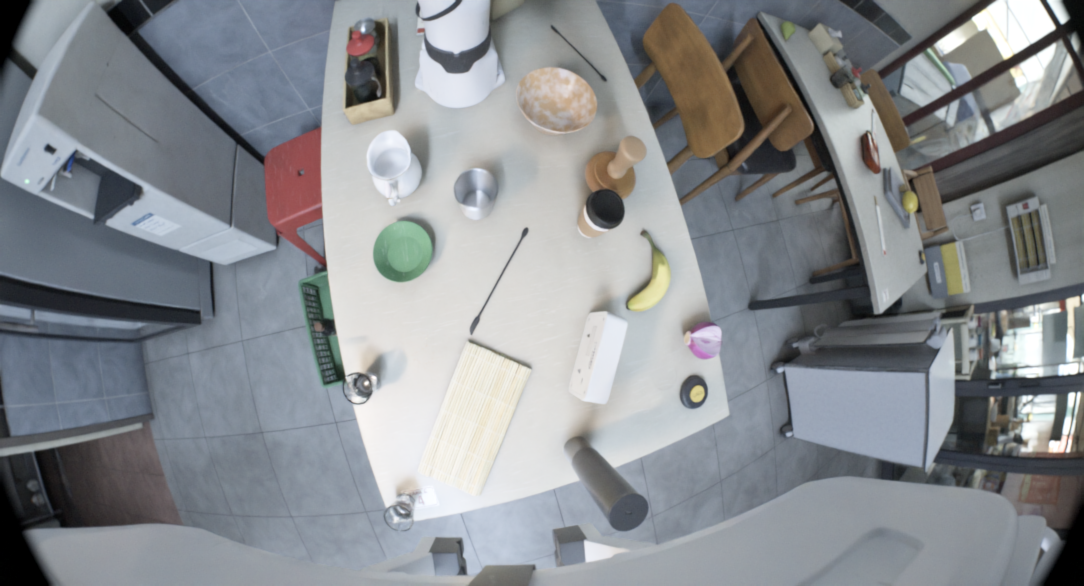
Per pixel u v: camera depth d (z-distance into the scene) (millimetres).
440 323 537
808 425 1259
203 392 970
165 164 495
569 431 547
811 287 1623
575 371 552
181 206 580
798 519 52
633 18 950
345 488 1057
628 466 1280
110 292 457
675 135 1579
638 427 569
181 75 498
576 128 589
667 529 1261
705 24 996
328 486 1042
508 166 600
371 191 547
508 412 525
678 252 637
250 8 471
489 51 526
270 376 1067
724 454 1367
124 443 739
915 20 708
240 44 552
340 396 1120
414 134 577
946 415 659
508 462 520
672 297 620
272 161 781
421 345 526
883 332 933
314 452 1057
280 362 1087
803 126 764
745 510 1343
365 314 515
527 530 1163
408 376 514
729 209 1571
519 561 1131
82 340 445
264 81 727
